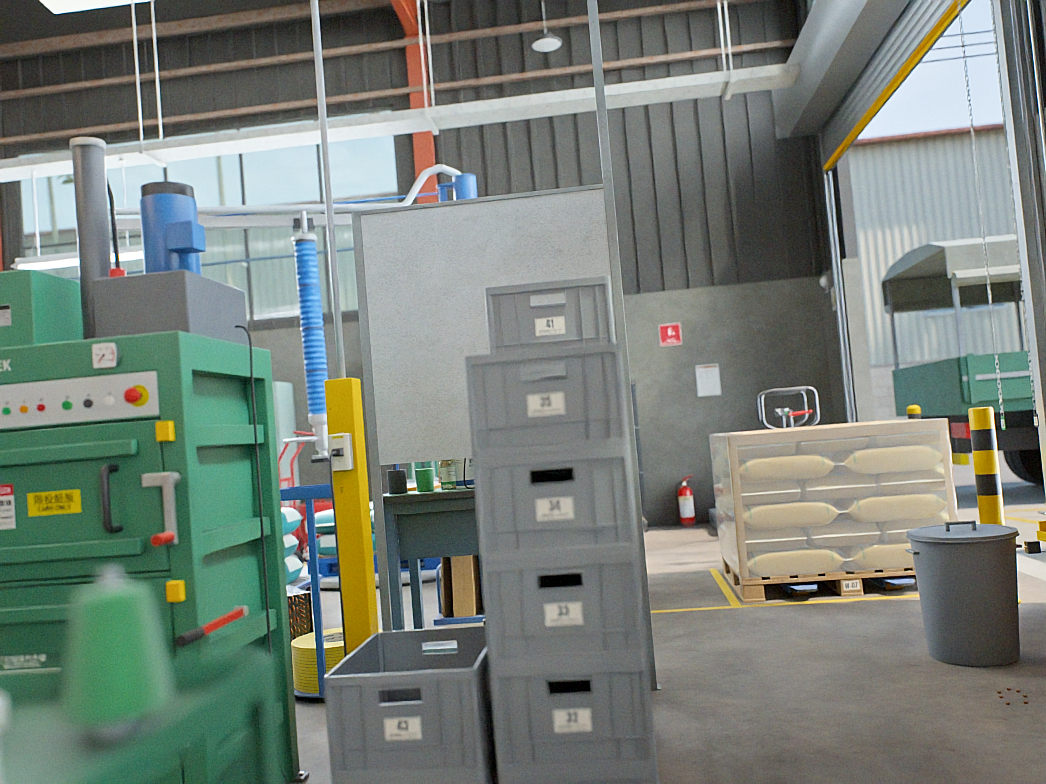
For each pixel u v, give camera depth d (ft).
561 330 8.647
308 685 12.300
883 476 16.389
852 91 23.095
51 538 7.736
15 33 31.068
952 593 11.434
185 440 7.644
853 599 15.910
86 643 2.603
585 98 23.611
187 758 7.545
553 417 6.921
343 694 7.025
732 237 29.666
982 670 11.188
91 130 31.902
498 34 30.616
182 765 7.569
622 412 6.845
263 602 9.414
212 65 31.492
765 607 15.863
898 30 19.320
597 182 30.213
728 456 16.660
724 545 18.778
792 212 29.483
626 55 30.251
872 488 16.351
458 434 11.878
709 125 29.872
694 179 29.865
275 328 31.261
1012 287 33.414
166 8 30.267
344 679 7.005
